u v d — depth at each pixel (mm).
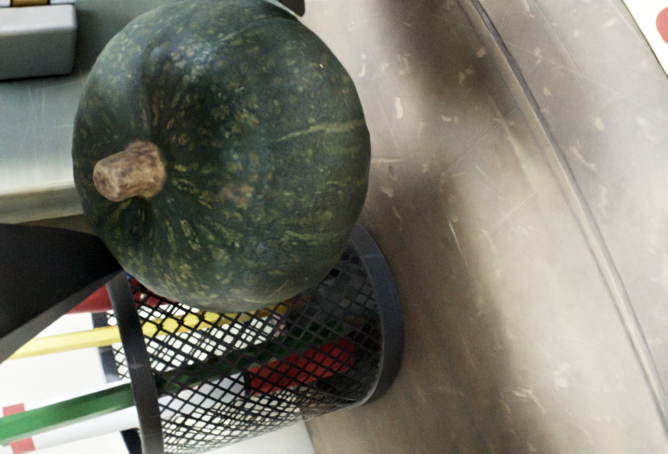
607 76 120
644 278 120
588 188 130
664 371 117
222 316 170
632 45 113
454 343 181
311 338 198
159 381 161
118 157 98
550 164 139
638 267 121
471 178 164
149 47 101
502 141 152
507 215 154
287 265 109
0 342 91
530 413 155
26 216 222
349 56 207
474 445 178
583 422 139
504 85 148
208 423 168
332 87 105
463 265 172
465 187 167
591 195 130
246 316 236
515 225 152
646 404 122
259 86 96
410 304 198
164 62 98
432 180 179
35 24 199
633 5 108
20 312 98
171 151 103
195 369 169
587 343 136
